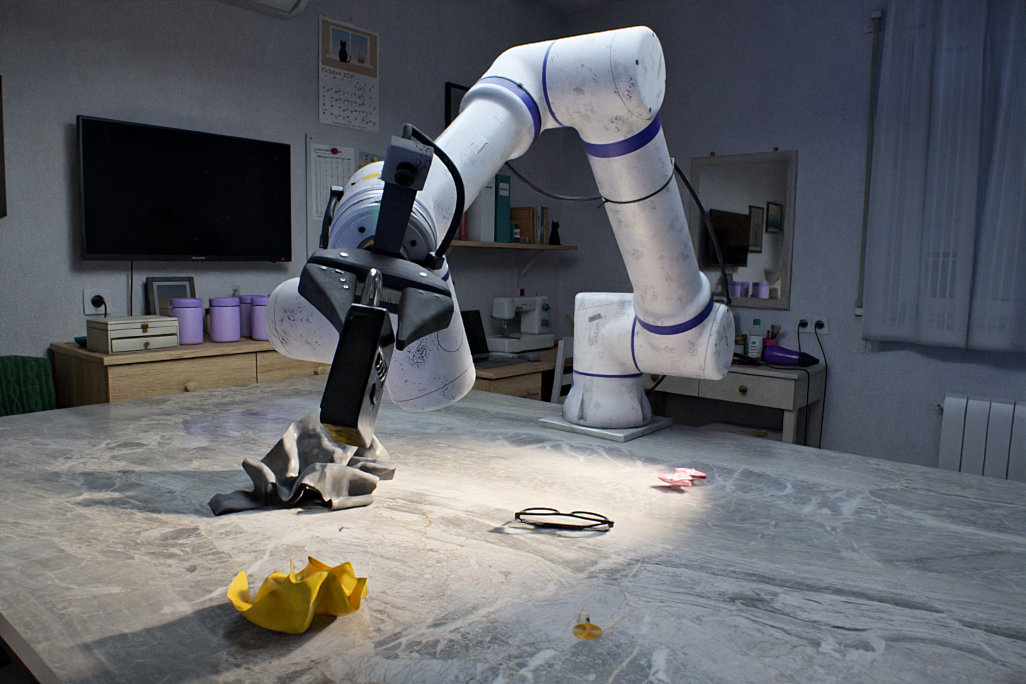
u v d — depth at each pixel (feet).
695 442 4.860
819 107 10.178
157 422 5.126
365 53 9.635
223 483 3.787
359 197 2.075
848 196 10.022
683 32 11.445
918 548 3.054
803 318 10.543
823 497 3.733
